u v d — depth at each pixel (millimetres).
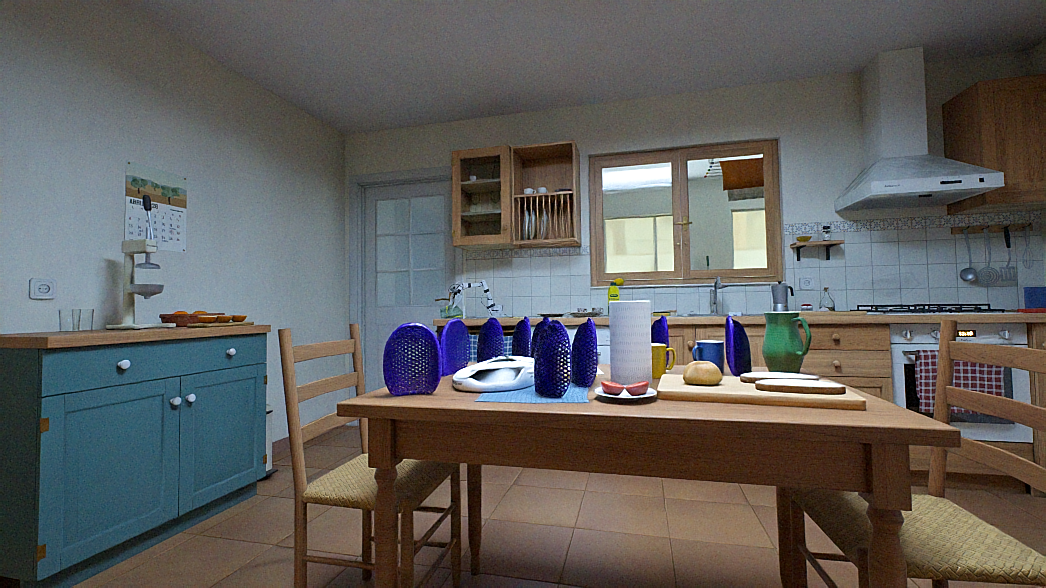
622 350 1179
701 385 1045
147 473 1773
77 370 1559
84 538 1574
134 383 1735
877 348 2296
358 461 1524
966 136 2577
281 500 2267
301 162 3302
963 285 2714
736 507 2110
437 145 3597
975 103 2504
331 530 1951
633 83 3008
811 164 2942
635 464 923
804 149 2955
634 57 2691
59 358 1512
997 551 920
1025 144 2417
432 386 1107
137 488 1737
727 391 969
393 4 2189
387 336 3745
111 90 2108
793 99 2981
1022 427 2173
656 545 1789
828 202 2911
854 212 2873
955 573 872
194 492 1965
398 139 3684
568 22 2349
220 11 2220
